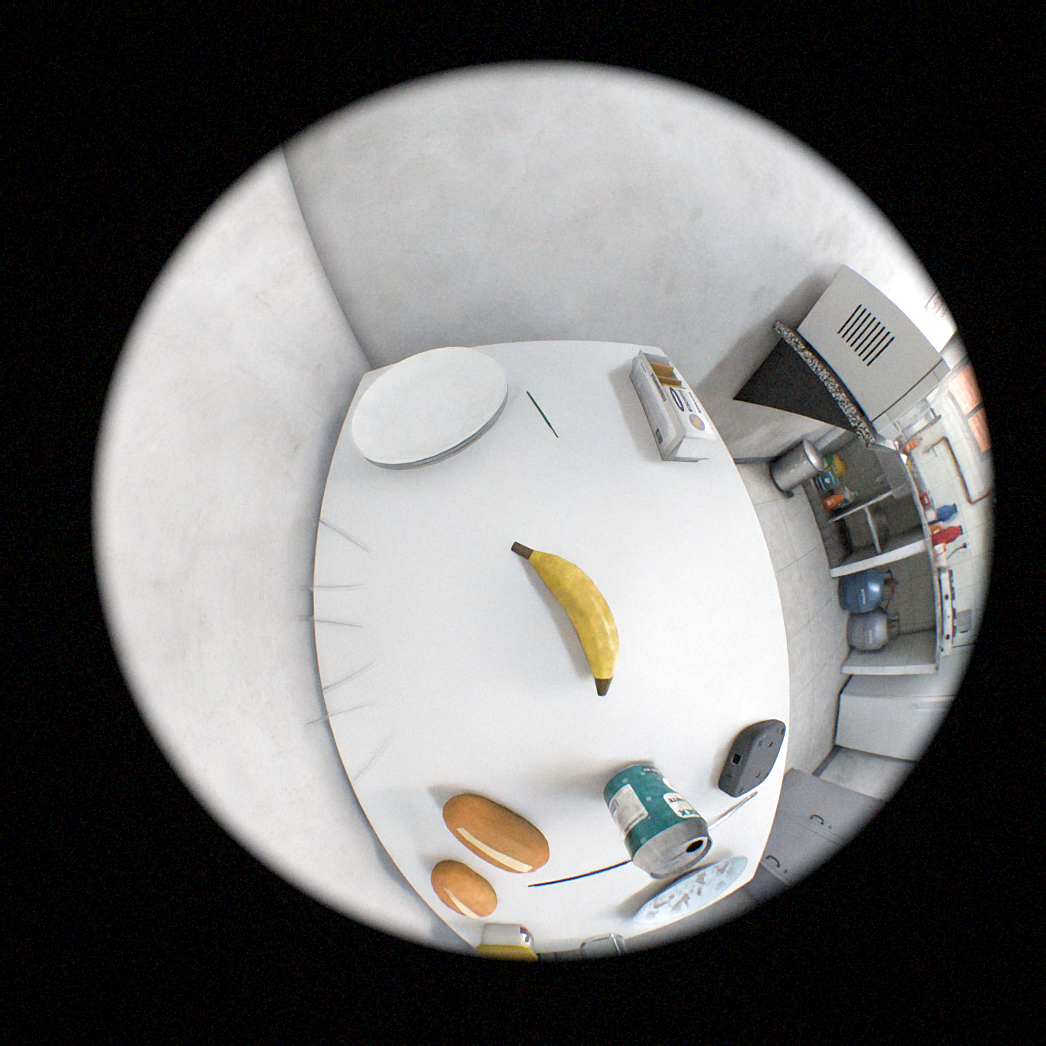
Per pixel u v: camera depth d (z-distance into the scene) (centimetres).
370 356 36.3
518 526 24.5
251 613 11.1
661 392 26.6
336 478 25.3
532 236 22.6
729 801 10.8
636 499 26.4
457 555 23.0
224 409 8.7
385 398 28.0
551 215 19.2
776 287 24.2
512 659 19.7
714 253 22.1
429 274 25.4
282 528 17.8
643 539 24.7
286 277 10.2
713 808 10.7
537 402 31.1
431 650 19.3
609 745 16.4
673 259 25.6
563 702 18.2
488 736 16.4
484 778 14.2
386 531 23.3
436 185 11.2
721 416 76.3
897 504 53.2
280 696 10.5
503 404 26.4
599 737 16.8
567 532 24.6
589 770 15.1
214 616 6.7
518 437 28.6
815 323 23.7
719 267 24.8
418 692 17.5
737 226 14.8
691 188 11.0
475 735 16.3
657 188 12.8
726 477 28.8
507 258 25.9
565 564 20.5
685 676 19.2
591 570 23.2
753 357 47.1
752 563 24.2
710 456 25.9
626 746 16.3
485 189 13.7
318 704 15.0
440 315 33.6
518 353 35.6
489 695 18.1
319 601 19.5
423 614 20.6
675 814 6.8
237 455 11.3
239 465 11.7
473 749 15.6
